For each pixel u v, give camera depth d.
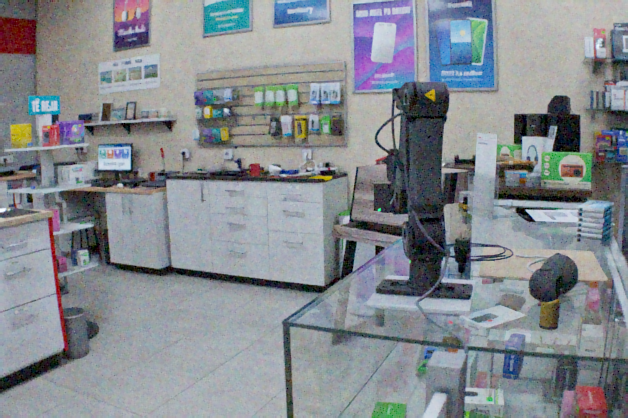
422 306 0.994
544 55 3.739
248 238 4.406
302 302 4.058
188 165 5.170
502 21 3.825
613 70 3.544
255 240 4.381
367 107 4.362
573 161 2.484
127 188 4.808
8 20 5.493
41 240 2.714
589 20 3.557
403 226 1.089
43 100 3.127
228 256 4.514
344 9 4.315
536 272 1.005
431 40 4.063
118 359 3.004
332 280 4.326
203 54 4.928
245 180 4.315
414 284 1.062
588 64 3.615
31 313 2.648
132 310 3.864
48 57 5.844
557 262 1.027
